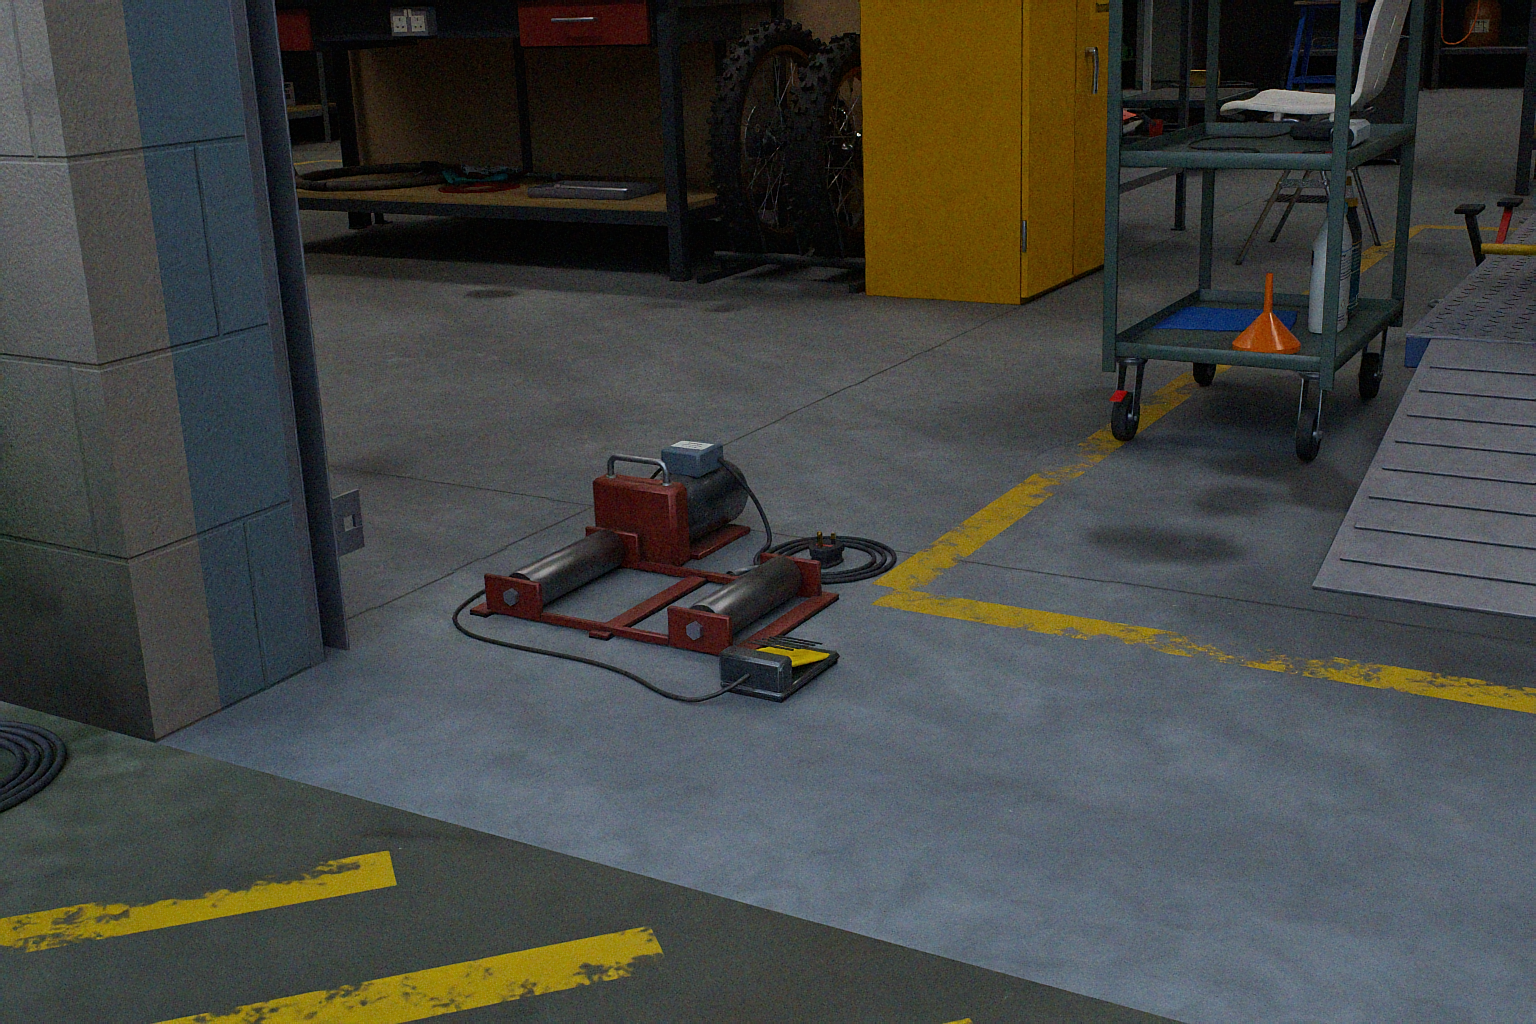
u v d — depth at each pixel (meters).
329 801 1.845
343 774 1.908
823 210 4.705
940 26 4.359
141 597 1.965
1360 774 1.817
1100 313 4.306
